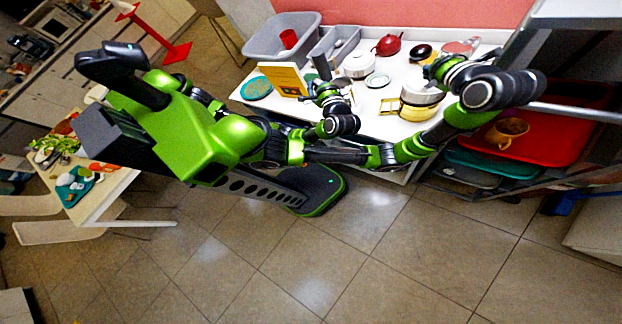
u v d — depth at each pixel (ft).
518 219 3.996
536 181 2.384
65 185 5.084
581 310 3.311
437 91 1.880
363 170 5.043
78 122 1.612
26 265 8.405
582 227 3.499
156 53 11.726
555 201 3.777
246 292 5.133
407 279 4.193
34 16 9.211
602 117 1.065
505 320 3.536
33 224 5.276
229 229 5.987
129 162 1.525
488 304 3.678
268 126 1.557
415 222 4.537
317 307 4.513
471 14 2.301
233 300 5.164
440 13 2.428
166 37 11.560
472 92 1.061
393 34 2.922
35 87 9.097
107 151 1.378
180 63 10.809
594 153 1.651
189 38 11.598
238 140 1.382
